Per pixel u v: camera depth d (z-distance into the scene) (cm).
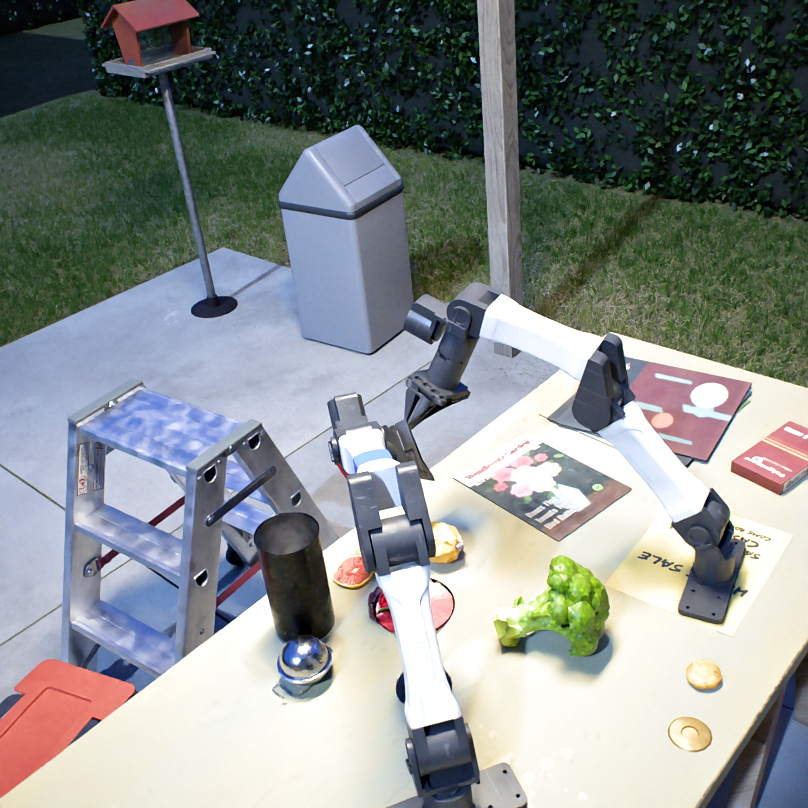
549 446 190.6
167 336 416.4
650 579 156.5
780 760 210.1
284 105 677.5
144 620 266.0
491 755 130.5
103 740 138.7
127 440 207.8
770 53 435.3
